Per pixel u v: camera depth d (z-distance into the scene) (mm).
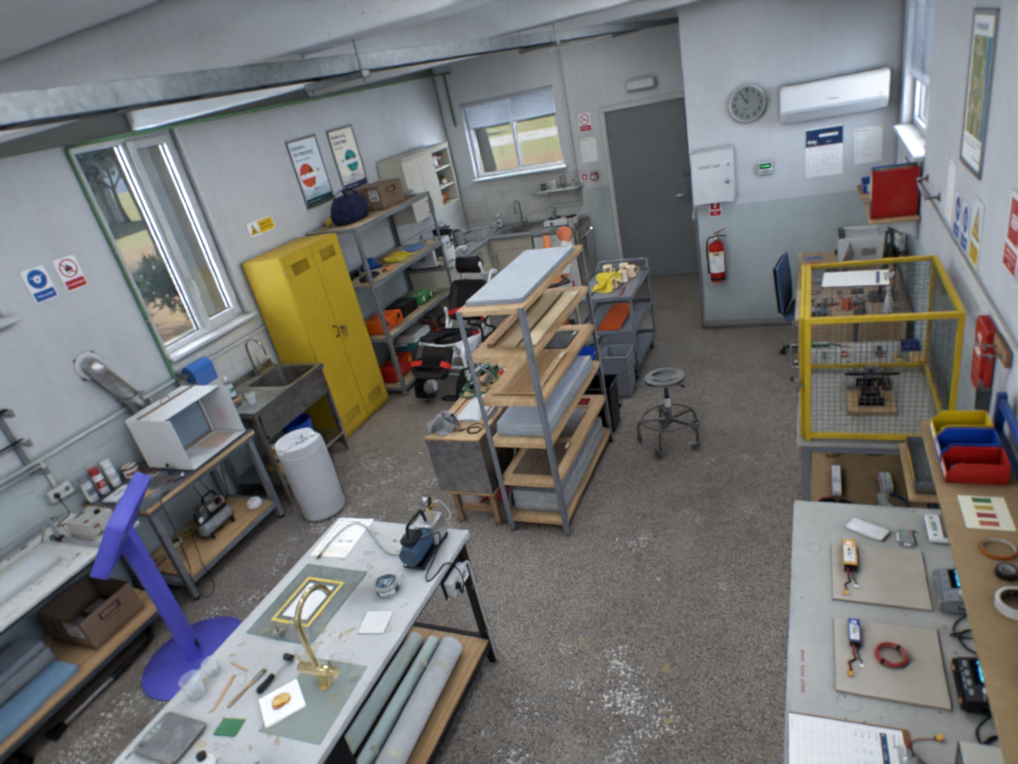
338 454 6055
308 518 5132
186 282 5277
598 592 3836
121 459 4719
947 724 1863
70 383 4395
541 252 4517
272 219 6031
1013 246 2307
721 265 6372
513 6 3419
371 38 3783
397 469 5587
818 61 5428
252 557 4873
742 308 6655
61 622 3965
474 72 8345
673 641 3417
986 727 1834
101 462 4515
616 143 8117
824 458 4194
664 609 3620
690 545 4027
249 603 4404
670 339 6813
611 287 5996
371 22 1821
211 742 2385
